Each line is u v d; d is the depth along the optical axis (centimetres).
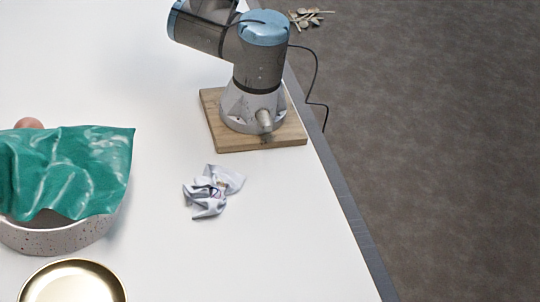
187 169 113.1
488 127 220.1
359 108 228.8
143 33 142.0
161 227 104.5
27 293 96.2
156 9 148.5
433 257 183.4
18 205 100.8
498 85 235.9
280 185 109.7
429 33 260.0
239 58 107.6
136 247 102.0
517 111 225.6
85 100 126.9
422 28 262.5
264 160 113.9
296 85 128.3
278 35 102.2
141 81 130.3
